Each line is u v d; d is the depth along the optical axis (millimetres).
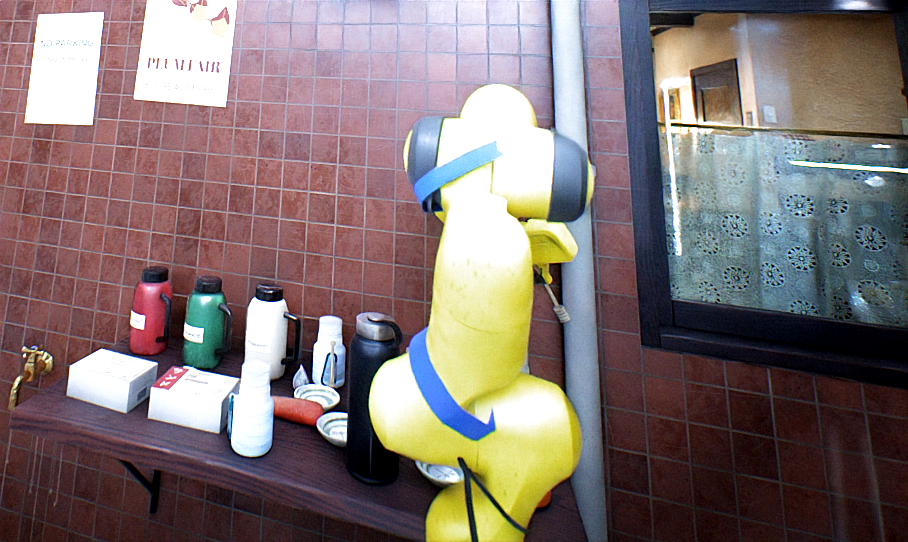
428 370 663
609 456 1155
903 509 1017
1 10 1873
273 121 1518
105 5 1757
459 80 1403
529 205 633
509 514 634
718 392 1127
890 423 1047
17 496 1493
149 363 1177
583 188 617
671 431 1135
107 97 1683
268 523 1308
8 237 1675
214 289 1332
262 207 1475
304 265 1412
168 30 1672
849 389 1073
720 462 1103
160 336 1338
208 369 1286
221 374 1266
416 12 1471
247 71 1571
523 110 737
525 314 607
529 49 1371
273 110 1525
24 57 1803
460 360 626
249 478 923
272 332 1265
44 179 1683
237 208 1494
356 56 1491
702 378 1139
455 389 637
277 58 1554
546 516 863
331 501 882
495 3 1419
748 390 1115
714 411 1123
